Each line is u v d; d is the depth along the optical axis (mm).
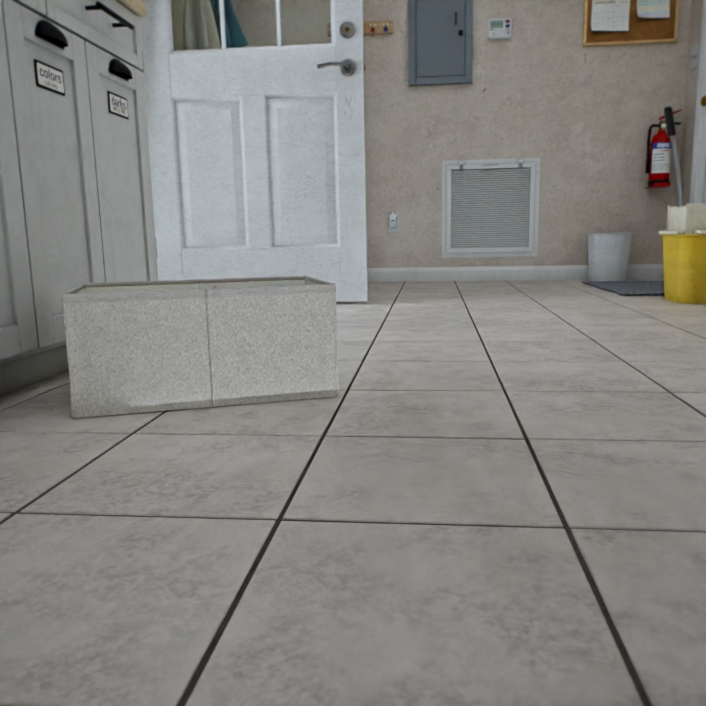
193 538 683
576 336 1912
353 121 2741
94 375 1137
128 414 1164
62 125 1418
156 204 2888
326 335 1232
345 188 2792
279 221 2851
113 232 1645
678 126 3815
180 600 567
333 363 1245
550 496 778
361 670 472
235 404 1210
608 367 1479
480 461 894
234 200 2853
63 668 481
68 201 1441
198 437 1023
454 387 1318
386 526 702
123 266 1698
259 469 879
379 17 3878
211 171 2841
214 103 2796
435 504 756
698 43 3586
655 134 3757
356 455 927
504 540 666
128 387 1154
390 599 563
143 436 1034
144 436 1034
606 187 3914
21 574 617
